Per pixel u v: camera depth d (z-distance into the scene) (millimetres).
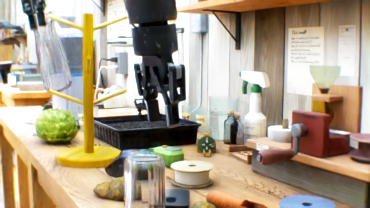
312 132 805
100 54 2726
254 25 1396
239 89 1483
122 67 2320
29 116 1802
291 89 1260
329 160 774
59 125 1223
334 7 1102
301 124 807
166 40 696
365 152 751
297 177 853
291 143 856
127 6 700
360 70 1041
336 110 879
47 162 1035
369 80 1019
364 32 1024
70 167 994
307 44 1194
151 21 681
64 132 1225
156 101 776
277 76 1313
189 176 855
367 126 1030
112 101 2131
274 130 951
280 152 781
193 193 821
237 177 931
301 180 843
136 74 781
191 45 1748
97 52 2777
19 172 2268
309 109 1202
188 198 770
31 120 1711
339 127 873
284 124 967
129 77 2324
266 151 767
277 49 1306
